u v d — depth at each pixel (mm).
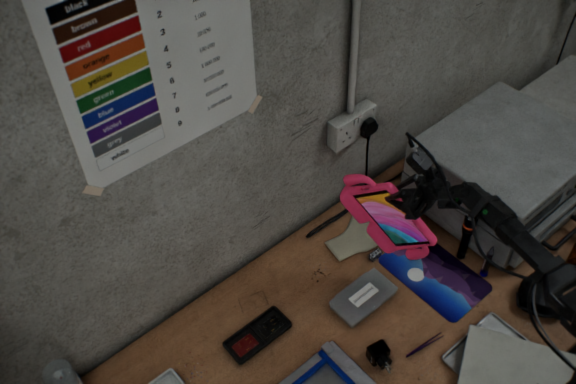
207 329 1628
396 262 1754
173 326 1637
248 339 1599
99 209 1282
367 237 1808
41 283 1291
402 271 1733
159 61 1170
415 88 1857
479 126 1780
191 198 1457
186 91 1257
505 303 1656
